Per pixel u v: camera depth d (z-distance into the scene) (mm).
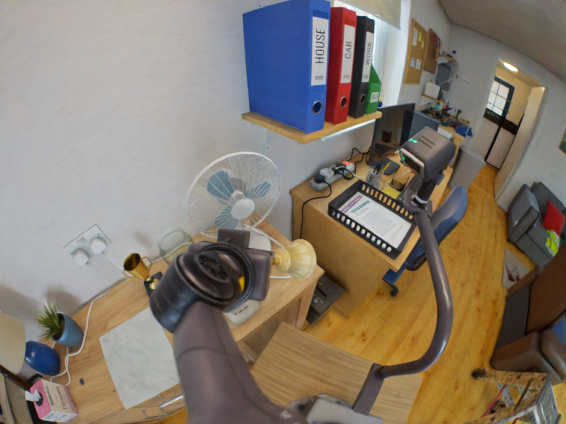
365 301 1289
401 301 1257
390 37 951
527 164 1325
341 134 962
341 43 337
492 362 680
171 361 404
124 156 407
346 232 795
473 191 2165
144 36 263
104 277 516
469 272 1333
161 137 454
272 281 585
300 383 470
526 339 479
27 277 268
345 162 1078
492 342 841
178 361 75
